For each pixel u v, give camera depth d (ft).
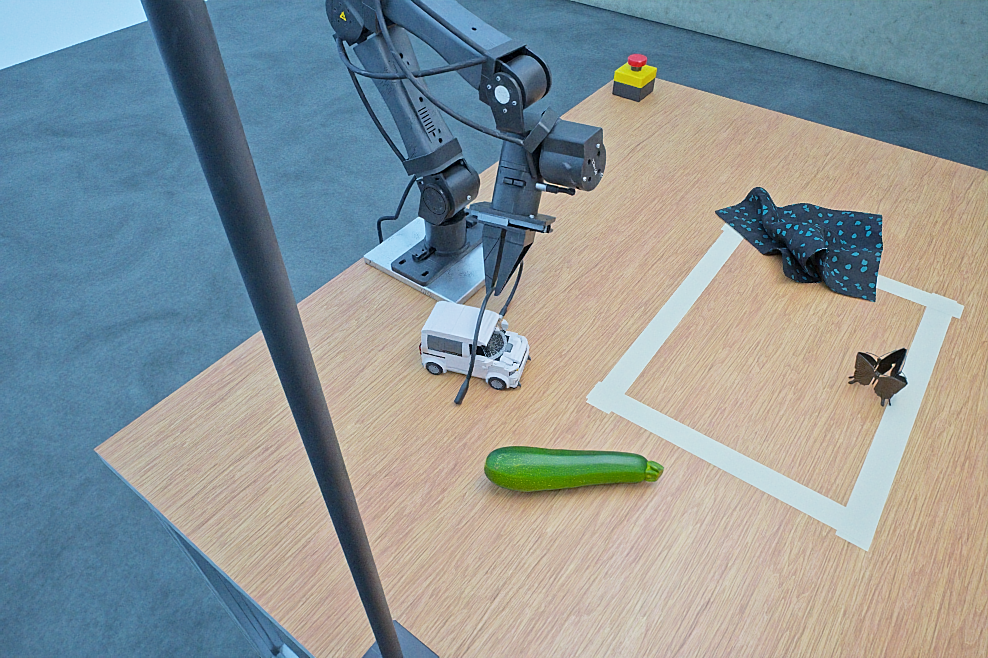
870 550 2.291
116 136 10.435
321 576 2.249
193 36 0.659
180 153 10.033
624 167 4.086
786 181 3.953
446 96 11.281
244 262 0.858
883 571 2.237
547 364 2.928
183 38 0.656
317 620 2.144
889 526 2.354
